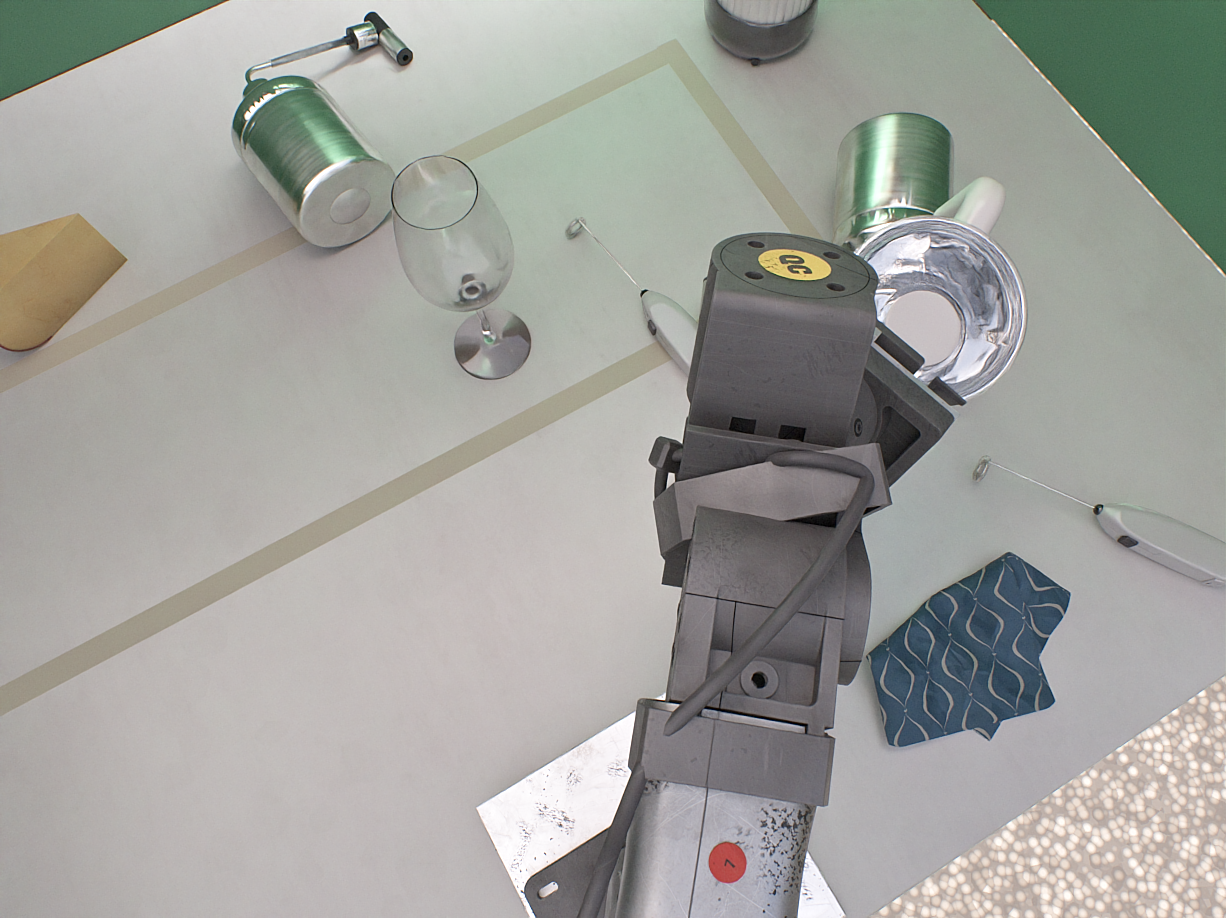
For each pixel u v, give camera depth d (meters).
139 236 0.811
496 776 0.658
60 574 0.712
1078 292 0.777
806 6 0.812
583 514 0.721
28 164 0.839
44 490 0.735
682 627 0.265
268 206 0.819
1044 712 0.666
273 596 0.704
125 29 0.868
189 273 0.798
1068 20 0.793
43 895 0.638
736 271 0.298
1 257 0.719
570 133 0.839
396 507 0.725
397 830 0.648
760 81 0.854
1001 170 0.818
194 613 0.701
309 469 0.737
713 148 0.831
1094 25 0.771
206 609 0.702
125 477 0.738
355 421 0.750
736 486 0.300
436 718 0.672
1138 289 0.777
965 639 0.681
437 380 0.761
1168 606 0.690
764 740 0.252
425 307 0.783
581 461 0.735
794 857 0.249
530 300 0.784
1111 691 0.670
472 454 0.739
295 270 0.797
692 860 0.247
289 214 0.740
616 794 0.644
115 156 0.840
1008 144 0.827
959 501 0.719
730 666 0.246
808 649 0.267
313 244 0.805
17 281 0.719
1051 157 0.822
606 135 0.838
